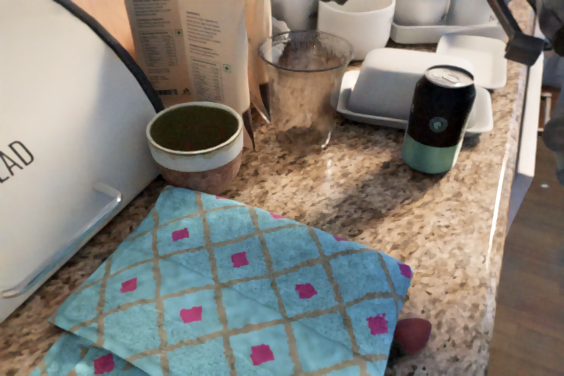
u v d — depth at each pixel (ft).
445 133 1.453
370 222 1.415
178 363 0.972
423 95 1.420
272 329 1.022
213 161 1.312
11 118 1.142
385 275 1.098
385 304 1.034
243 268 1.153
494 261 1.313
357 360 0.937
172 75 1.792
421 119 1.462
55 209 1.203
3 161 1.099
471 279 1.249
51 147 1.200
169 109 1.454
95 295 1.134
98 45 1.384
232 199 1.494
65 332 1.097
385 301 1.040
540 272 5.062
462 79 1.421
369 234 1.376
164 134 1.472
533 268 5.105
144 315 1.049
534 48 1.193
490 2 1.292
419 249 1.331
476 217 1.432
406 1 2.352
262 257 1.173
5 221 1.092
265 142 1.740
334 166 1.628
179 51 1.729
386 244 1.345
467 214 1.442
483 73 2.131
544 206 5.875
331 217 1.431
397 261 1.155
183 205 1.335
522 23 2.651
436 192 1.522
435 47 2.397
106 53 1.389
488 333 1.144
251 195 1.509
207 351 0.983
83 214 1.283
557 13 1.146
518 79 2.130
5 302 1.115
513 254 5.260
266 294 1.093
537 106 2.199
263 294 1.093
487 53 2.294
